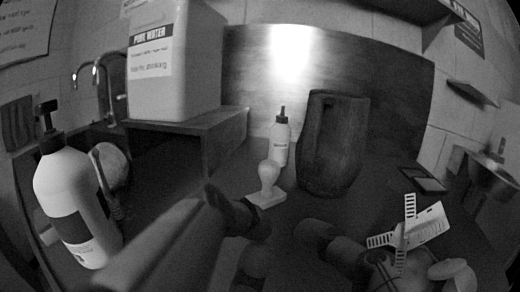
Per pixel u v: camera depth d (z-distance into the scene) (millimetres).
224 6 453
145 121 322
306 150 240
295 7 413
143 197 252
